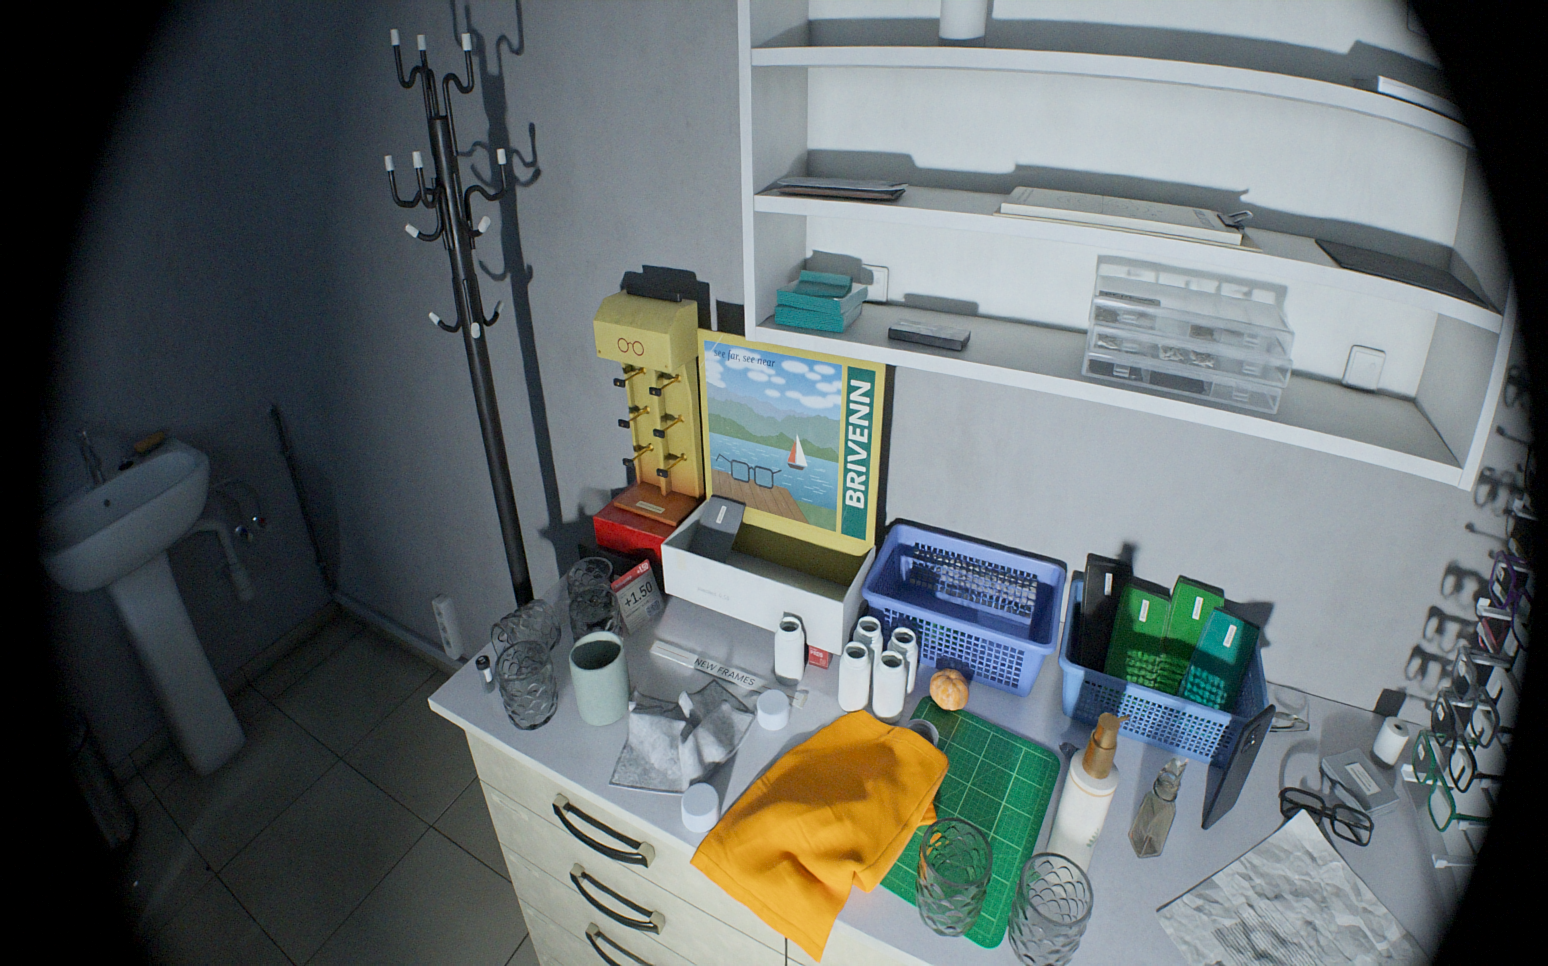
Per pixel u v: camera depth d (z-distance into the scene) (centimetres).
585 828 99.8
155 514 154.8
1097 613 106.0
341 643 241.5
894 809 84.1
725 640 113.7
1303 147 75.8
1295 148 76.2
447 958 152.2
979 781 90.4
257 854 169.6
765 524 120.8
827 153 104.1
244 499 212.6
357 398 192.2
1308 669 100.1
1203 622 100.4
